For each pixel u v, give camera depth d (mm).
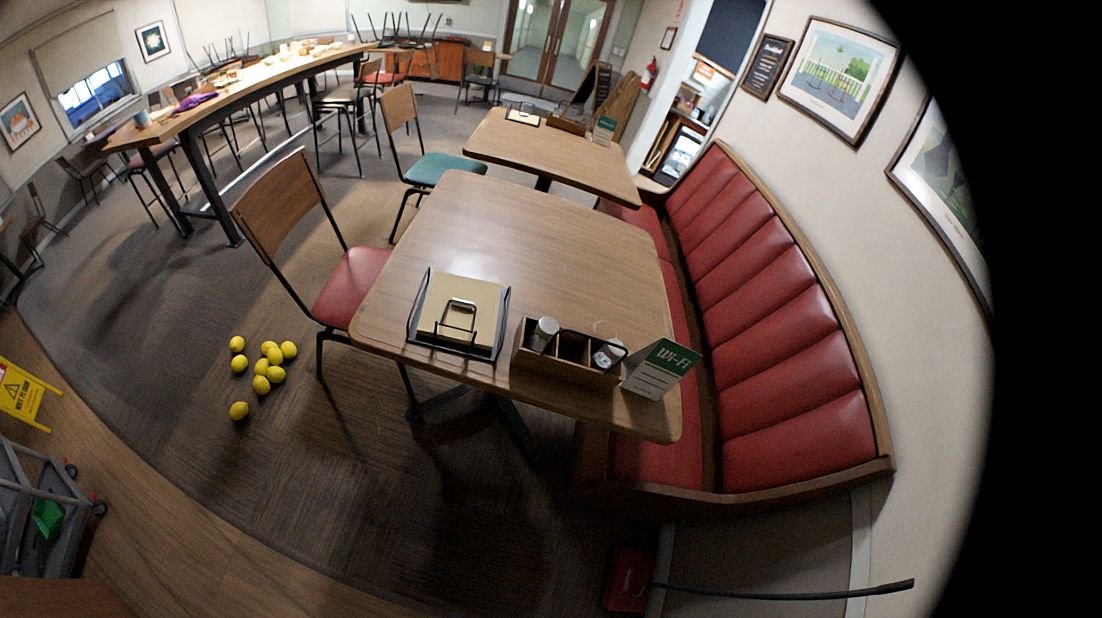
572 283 694
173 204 1580
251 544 974
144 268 1672
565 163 1045
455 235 751
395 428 1254
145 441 1114
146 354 1341
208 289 1580
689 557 814
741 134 880
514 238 761
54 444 995
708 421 880
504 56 2719
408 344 584
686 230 1199
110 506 927
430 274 669
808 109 391
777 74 483
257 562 942
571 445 1248
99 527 861
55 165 1622
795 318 544
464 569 994
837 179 369
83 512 749
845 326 362
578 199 2248
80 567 726
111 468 1017
